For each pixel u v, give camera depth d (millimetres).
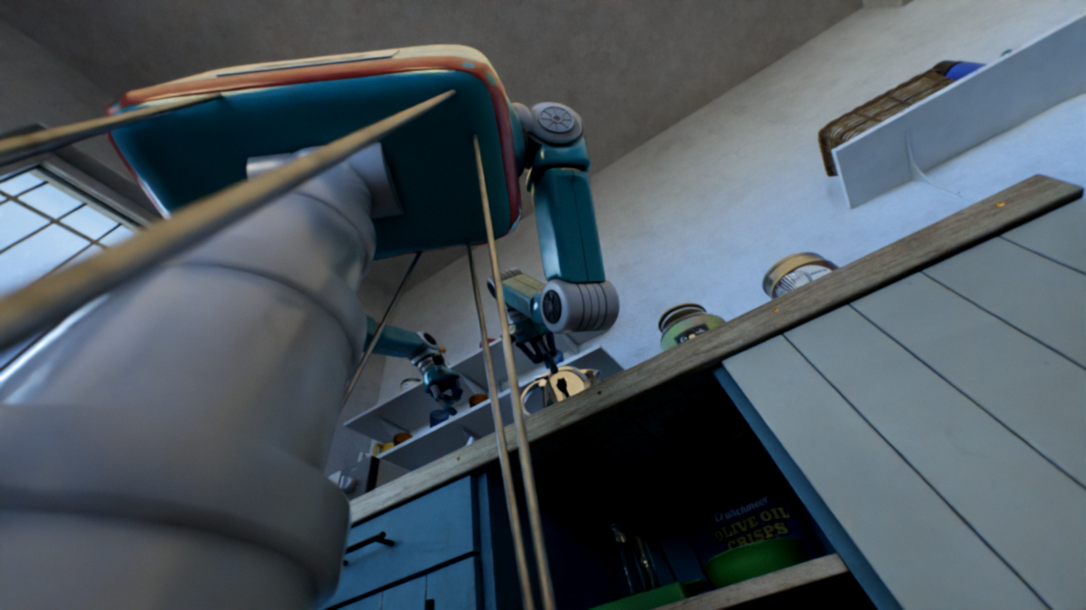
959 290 537
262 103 456
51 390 163
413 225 560
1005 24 1580
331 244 336
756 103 2138
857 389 527
